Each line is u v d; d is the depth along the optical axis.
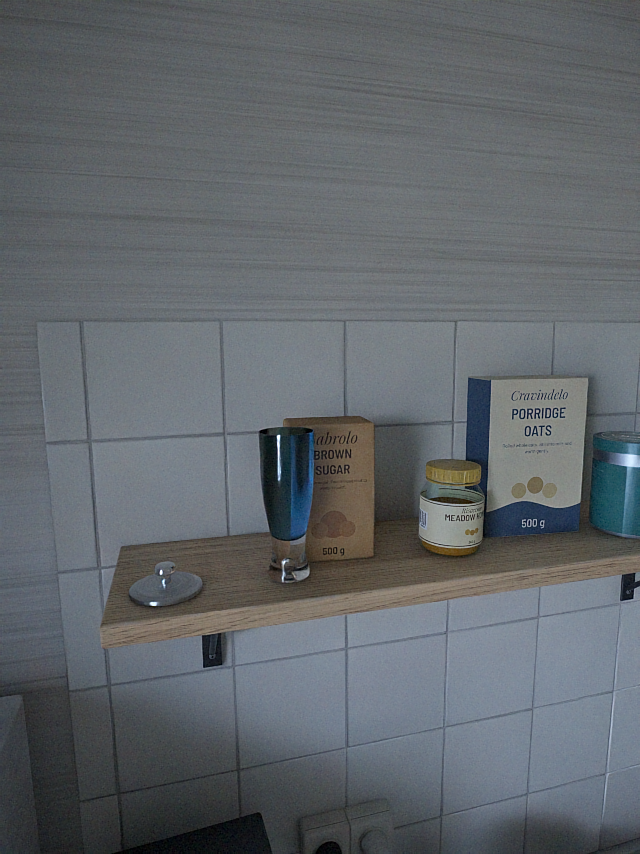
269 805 0.745
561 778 0.878
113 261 0.602
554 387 0.633
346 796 0.778
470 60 0.675
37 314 0.590
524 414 0.632
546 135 0.716
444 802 0.823
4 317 0.582
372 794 0.787
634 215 0.769
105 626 0.454
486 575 0.546
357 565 0.573
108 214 0.594
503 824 0.860
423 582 0.531
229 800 0.728
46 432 0.604
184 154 0.605
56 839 0.679
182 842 0.642
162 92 0.591
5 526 0.612
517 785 0.856
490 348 0.733
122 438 0.628
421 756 0.800
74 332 0.597
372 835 0.746
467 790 0.831
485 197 0.706
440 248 0.700
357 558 0.592
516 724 0.837
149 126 0.592
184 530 0.660
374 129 0.656
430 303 0.707
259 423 0.665
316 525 0.574
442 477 0.582
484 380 0.634
